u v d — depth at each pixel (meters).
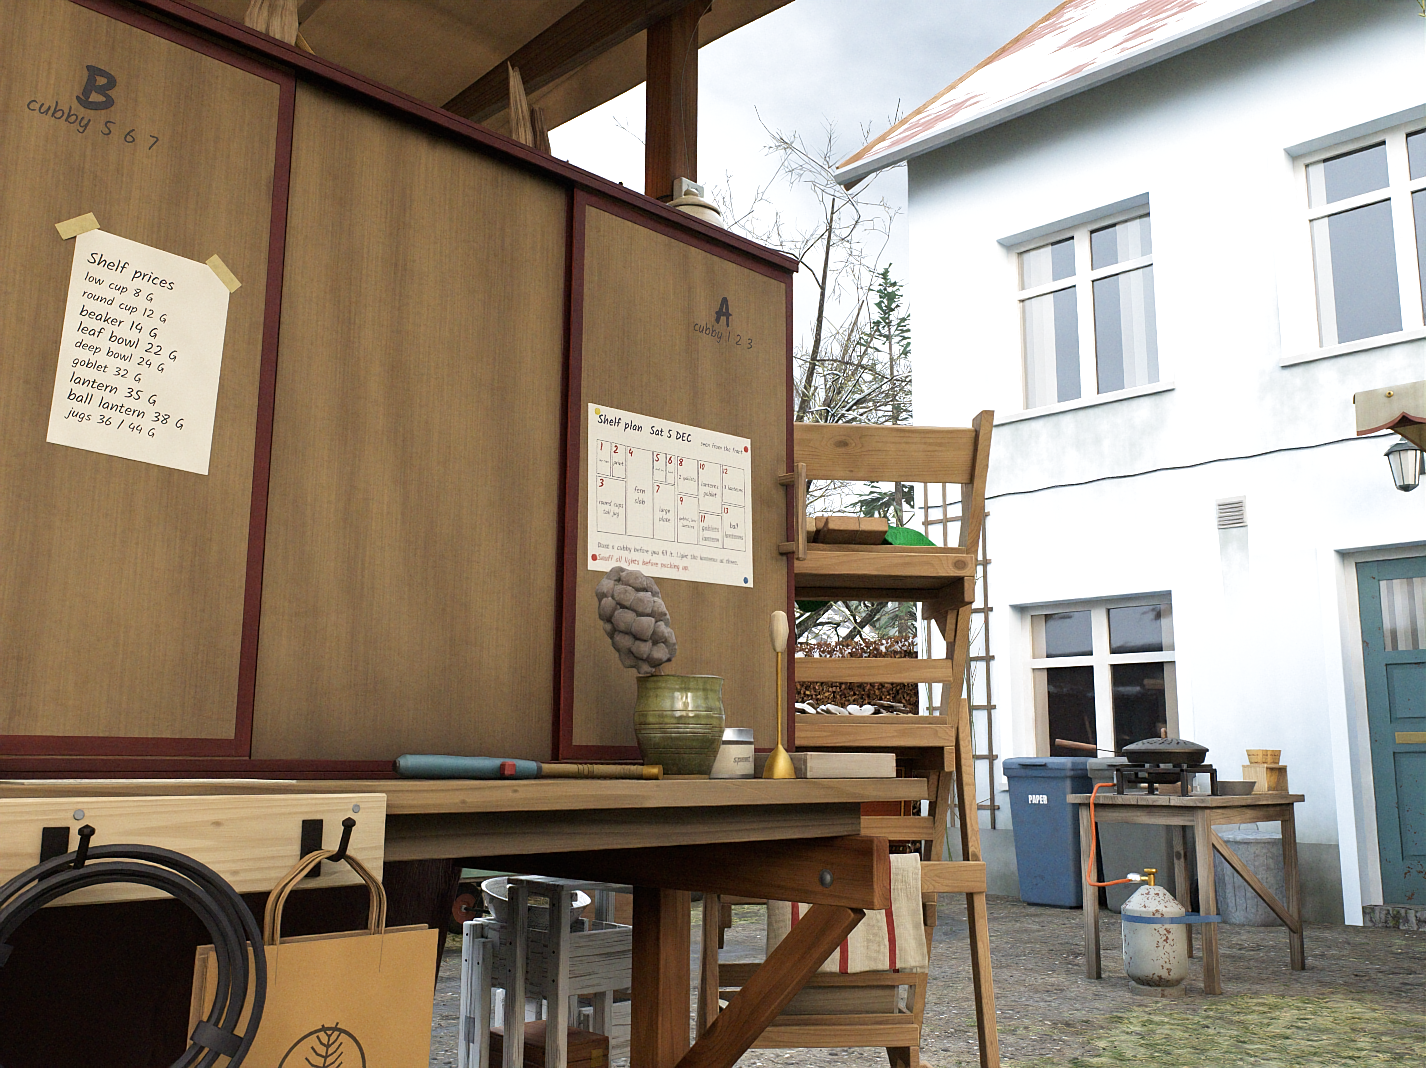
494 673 1.480
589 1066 2.231
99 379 1.192
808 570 2.012
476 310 1.523
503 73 2.499
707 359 1.779
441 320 1.486
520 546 1.528
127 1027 1.924
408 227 1.468
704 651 1.708
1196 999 4.700
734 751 1.561
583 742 1.543
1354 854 6.977
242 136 1.326
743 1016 1.767
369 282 1.422
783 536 1.850
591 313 1.634
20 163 1.166
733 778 1.557
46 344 1.163
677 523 1.698
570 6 2.396
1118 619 8.314
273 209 1.340
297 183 1.373
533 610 1.531
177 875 0.916
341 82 1.396
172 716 1.205
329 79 1.388
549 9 2.399
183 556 1.230
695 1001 4.606
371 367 1.411
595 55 2.337
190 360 1.257
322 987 1.019
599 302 1.646
